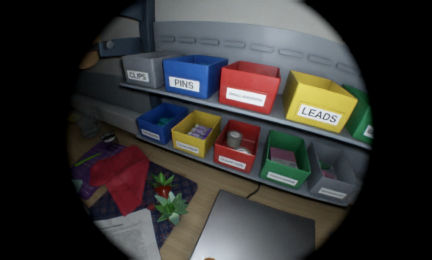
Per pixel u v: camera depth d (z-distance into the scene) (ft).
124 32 1.556
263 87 0.797
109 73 2.049
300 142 1.398
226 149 1.169
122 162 1.778
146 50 1.425
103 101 2.530
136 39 1.334
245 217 1.264
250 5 1.028
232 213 1.288
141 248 1.051
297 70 1.115
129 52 1.313
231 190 1.672
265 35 1.061
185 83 0.961
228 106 0.930
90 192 1.385
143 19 1.235
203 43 1.269
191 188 1.635
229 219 1.239
